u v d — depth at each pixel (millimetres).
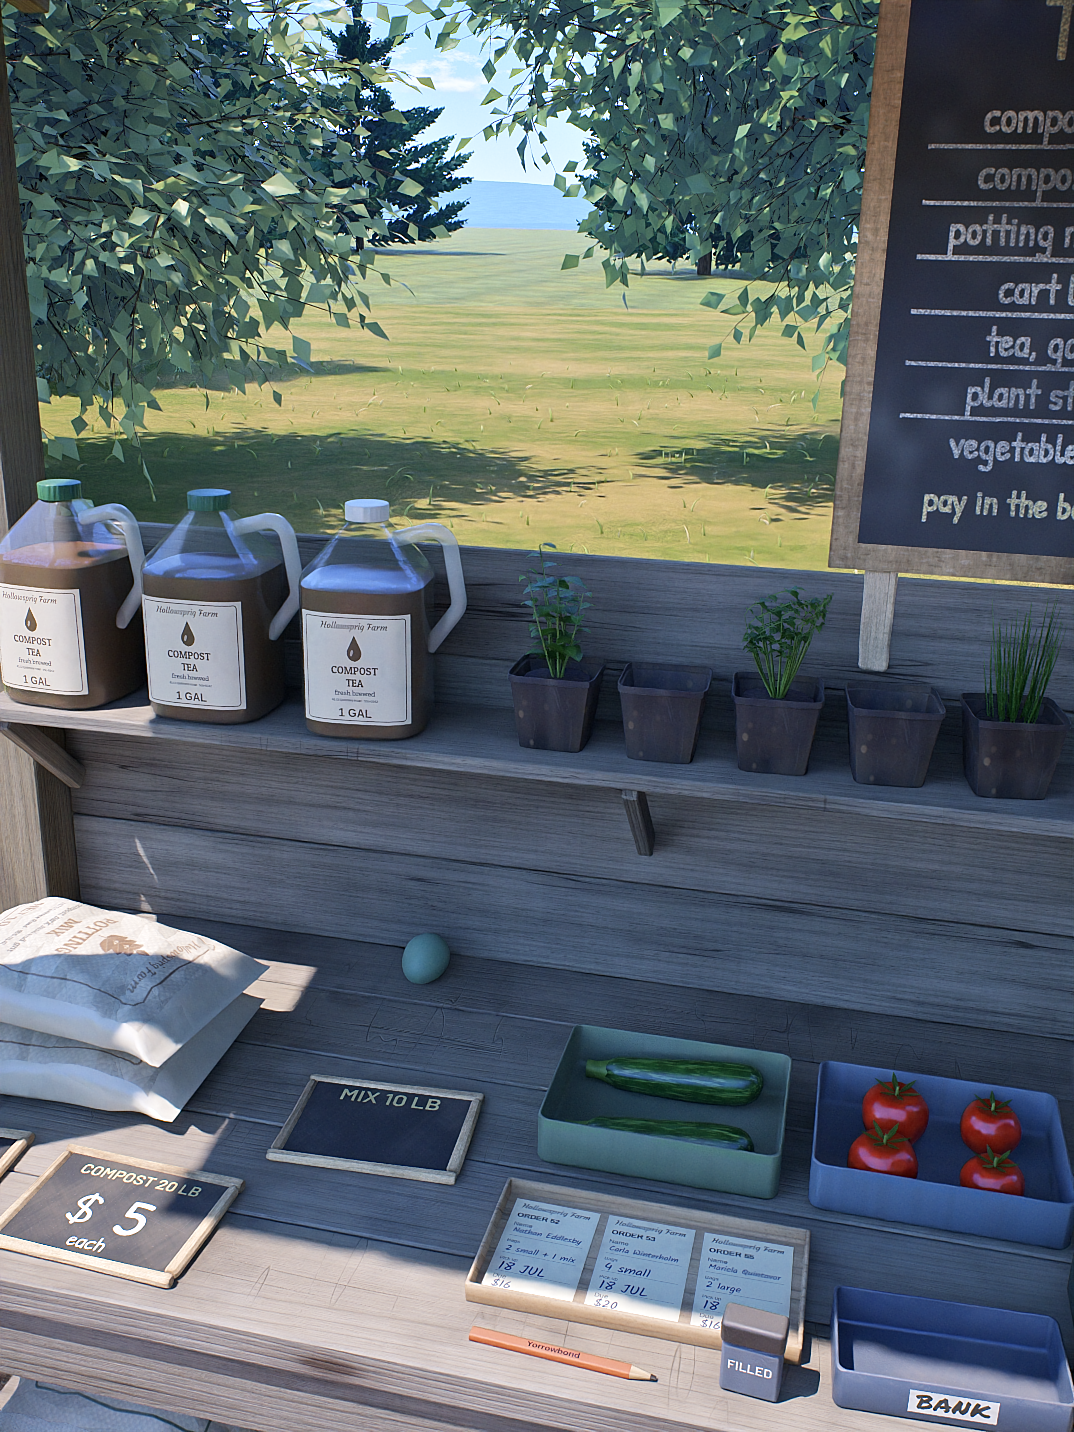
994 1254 1299
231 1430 1546
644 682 1580
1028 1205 1295
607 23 10213
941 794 1450
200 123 9061
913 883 1635
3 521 1692
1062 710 1542
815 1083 1562
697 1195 1371
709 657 1608
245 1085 1532
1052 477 1442
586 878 1738
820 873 1659
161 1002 1461
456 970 1787
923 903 1640
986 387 1429
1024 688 1430
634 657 1629
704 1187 1375
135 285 8958
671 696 1479
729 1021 1683
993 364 1421
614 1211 1339
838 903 1666
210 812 1838
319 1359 1179
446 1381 1153
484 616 1658
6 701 1669
